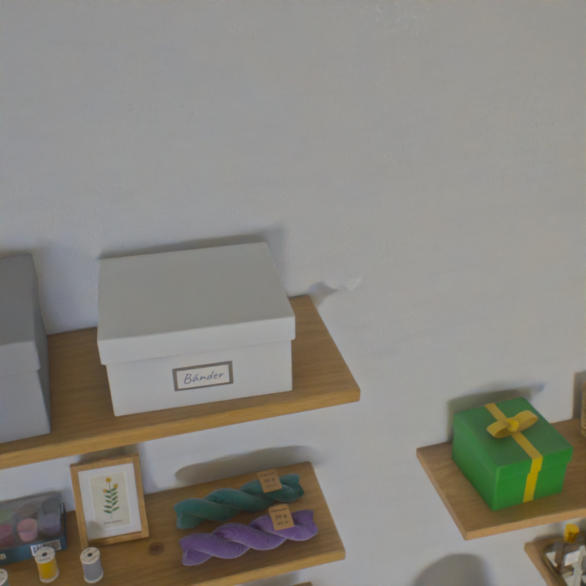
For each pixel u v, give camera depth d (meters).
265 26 0.946
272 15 0.942
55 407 0.946
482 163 1.124
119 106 0.950
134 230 1.038
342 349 1.235
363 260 1.158
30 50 0.895
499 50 1.042
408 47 1.006
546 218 1.205
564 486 1.312
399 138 1.069
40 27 0.886
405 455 1.398
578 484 1.316
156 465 1.259
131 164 0.991
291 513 1.194
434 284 1.215
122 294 0.951
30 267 0.971
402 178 1.103
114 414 0.929
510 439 1.264
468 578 1.631
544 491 1.285
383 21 0.981
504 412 1.321
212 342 0.896
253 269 0.999
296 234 1.105
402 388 1.312
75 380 0.991
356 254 1.149
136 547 1.190
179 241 1.063
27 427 0.893
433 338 1.272
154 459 1.252
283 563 1.159
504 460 1.223
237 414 0.934
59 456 0.897
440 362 1.304
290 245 1.112
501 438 1.266
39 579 1.148
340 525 1.449
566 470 1.343
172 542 1.196
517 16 1.024
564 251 1.247
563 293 1.293
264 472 1.249
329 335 1.067
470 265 1.214
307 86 0.998
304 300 1.147
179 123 0.979
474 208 1.161
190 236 1.064
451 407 1.365
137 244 1.050
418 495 1.462
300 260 1.129
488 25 1.020
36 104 0.926
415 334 1.258
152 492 1.287
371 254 1.156
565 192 1.188
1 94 0.911
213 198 1.043
